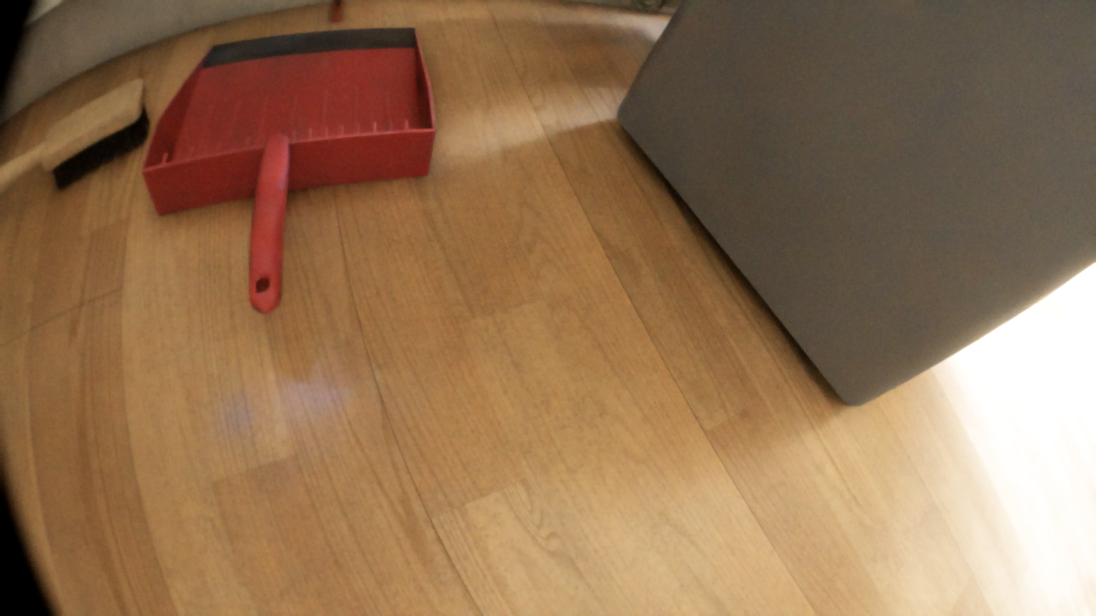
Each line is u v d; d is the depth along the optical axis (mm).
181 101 185
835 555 344
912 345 355
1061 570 510
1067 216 249
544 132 414
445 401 258
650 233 420
